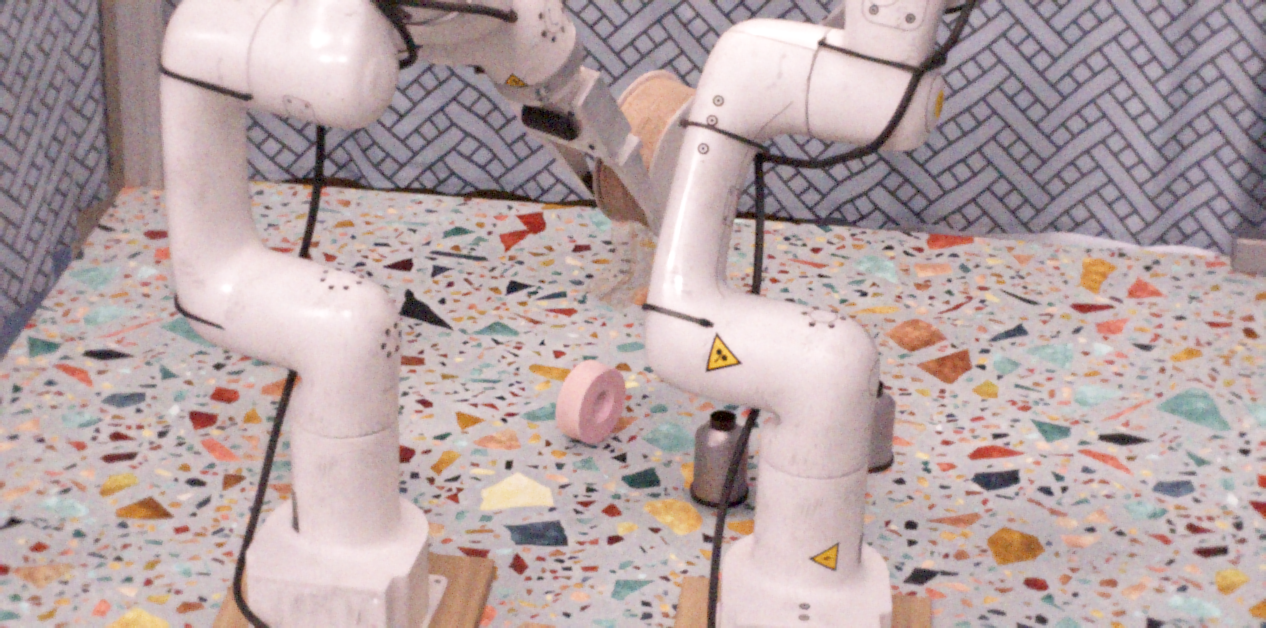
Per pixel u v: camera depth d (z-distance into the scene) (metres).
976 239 2.780
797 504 1.952
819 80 1.935
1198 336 2.598
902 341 2.568
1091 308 2.645
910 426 2.418
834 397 1.911
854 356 1.910
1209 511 2.302
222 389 2.436
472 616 2.084
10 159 2.501
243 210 1.987
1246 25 2.665
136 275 2.638
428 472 2.316
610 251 2.724
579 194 2.833
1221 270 2.733
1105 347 2.571
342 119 1.857
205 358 2.489
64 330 2.529
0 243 2.512
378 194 2.829
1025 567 2.211
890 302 2.642
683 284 1.945
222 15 1.877
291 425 1.995
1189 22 2.674
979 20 2.695
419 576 2.032
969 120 2.742
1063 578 2.198
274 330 1.953
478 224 2.771
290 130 2.834
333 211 2.787
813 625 1.951
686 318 1.937
